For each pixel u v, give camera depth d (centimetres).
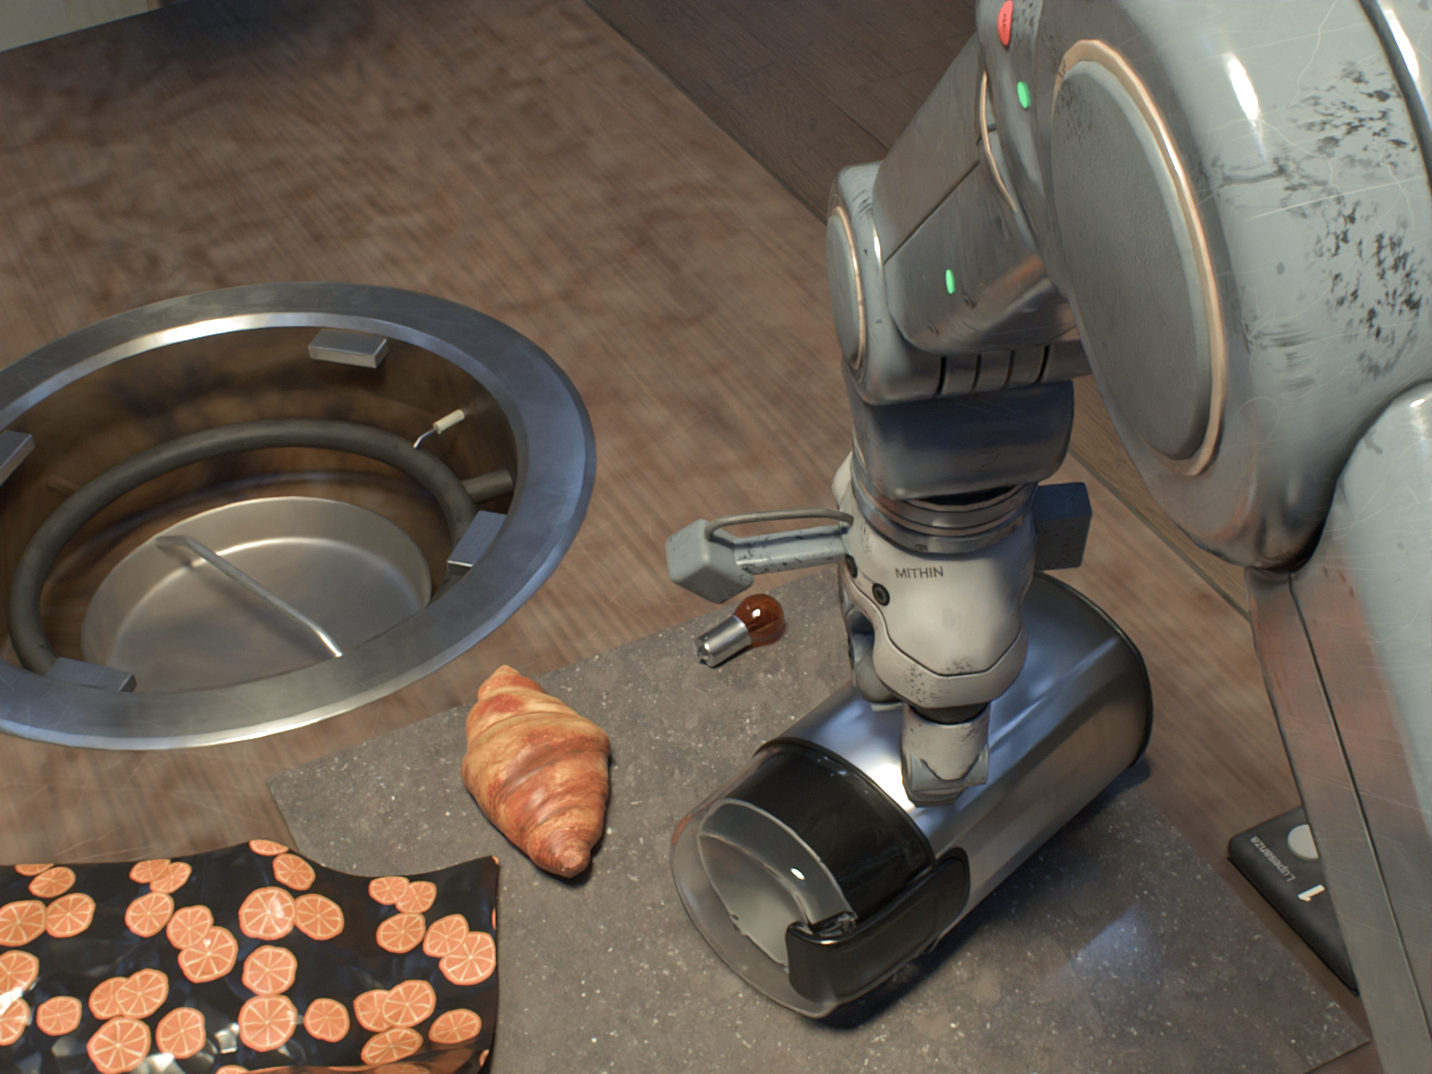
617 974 90.1
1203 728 99.1
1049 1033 86.5
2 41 290.5
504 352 124.9
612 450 117.7
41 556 121.5
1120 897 91.6
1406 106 27.7
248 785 99.9
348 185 141.1
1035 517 72.2
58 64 157.4
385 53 155.2
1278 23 27.6
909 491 65.8
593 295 129.4
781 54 305.1
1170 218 29.0
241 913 90.9
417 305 129.3
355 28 158.6
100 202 141.5
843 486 76.0
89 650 121.3
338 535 130.6
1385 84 27.3
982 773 75.6
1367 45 27.5
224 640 124.9
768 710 101.5
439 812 97.7
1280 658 32.4
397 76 152.4
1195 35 27.8
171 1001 88.7
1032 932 90.5
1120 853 93.5
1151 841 93.9
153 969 90.1
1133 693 90.9
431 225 136.6
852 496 72.2
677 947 91.0
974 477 65.7
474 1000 88.6
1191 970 88.4
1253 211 27.2
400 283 131.7
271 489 135.6
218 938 90.3
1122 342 32.3
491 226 136.1
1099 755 90.3
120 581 126.2
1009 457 65.3
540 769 94.5
